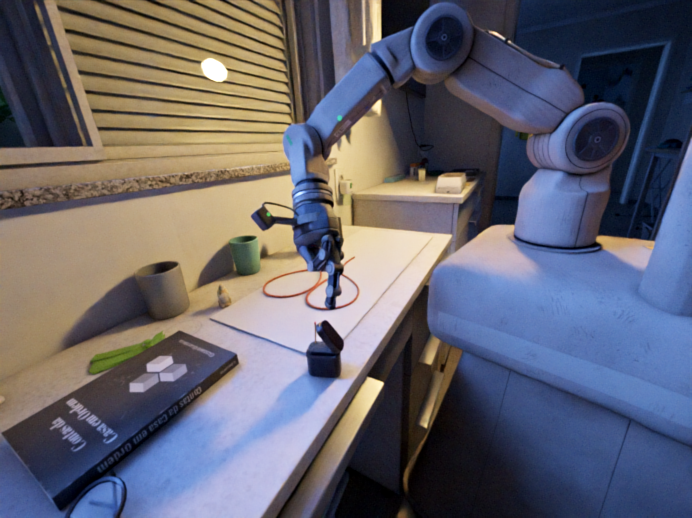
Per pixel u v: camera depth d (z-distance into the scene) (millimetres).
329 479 289
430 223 1108
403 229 1172
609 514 396
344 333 456
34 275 424
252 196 765
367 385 400
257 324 492
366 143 1302
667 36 3655
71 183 456
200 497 250
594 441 386
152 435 309
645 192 2762
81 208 461
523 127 388
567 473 419
